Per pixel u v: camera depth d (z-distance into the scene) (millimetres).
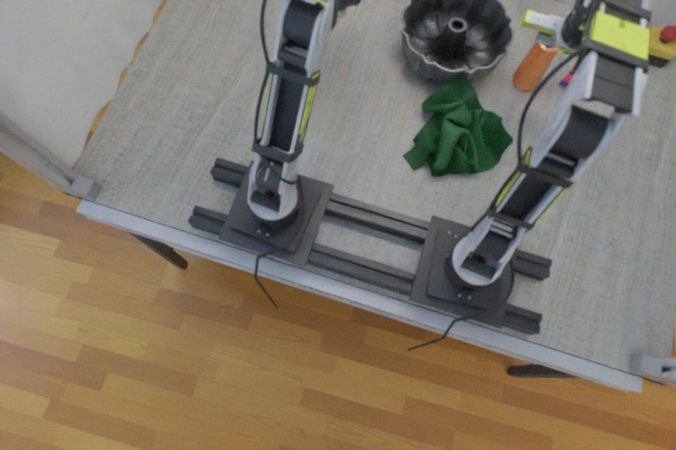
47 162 877
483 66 1098
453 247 908
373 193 1005
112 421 1535
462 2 1114
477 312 884
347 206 957
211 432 1535
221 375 1592
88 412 1542
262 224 906
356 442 1540
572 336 922
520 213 739
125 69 1918
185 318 1648
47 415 1535
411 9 1084
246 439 1532
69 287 1669
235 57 1103
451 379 1613
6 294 1654
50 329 1621
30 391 1556
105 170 1001
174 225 967
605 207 1012
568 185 621
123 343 1615
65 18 857
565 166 596
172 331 1633
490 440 1556
